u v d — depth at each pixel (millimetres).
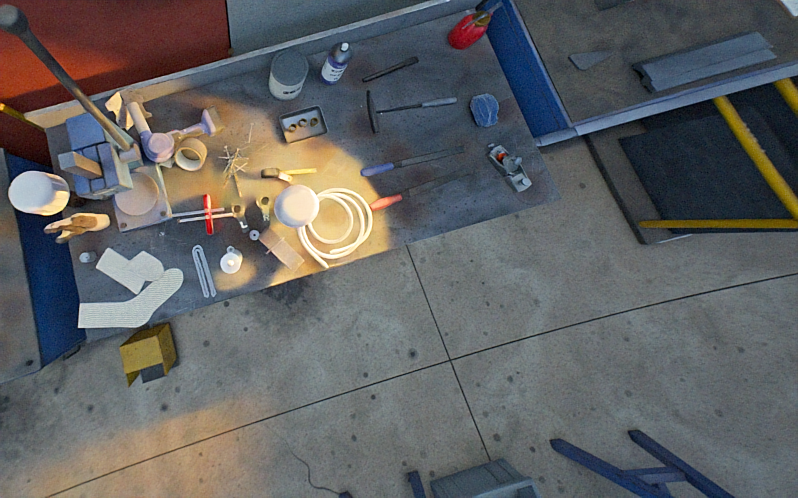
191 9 942
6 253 1128
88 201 1106
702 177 1746
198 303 1052
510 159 1077
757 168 1615
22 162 1290
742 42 1108
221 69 1100
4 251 1129
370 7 1204
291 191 848
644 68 1098
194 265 1071
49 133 1145
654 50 1132
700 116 1804
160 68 1183
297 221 837
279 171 1082
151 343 1601
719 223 1621
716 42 1116
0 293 1107
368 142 1137
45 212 902
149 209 1054
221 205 1103
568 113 1099
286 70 1044
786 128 1620
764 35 1136
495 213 1096
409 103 1159
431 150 1132
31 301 1106
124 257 1076
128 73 1156
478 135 1140
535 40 1141
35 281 1168
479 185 1112
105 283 1063
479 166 1122
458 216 1095
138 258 1060
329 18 1193
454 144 1135
